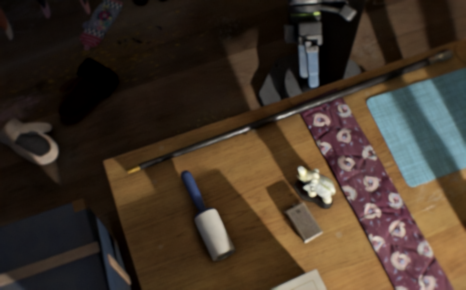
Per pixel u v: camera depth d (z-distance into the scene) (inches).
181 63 94.30
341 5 63.71
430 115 52.89
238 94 91.23
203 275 46.80
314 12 43.51
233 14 98.64
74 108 87.46
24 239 61.62
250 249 47.70
